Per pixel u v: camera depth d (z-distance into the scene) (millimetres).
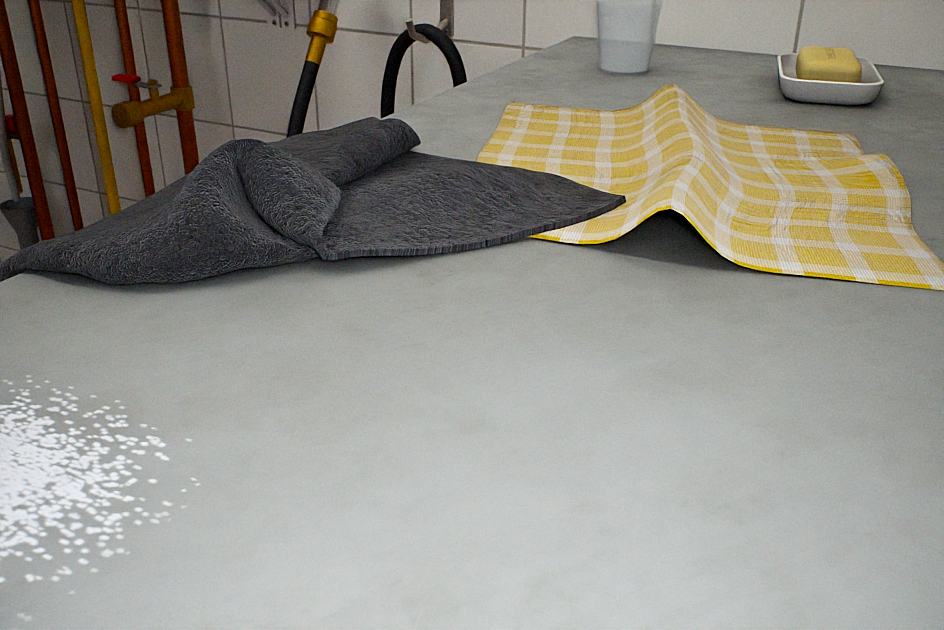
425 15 1099
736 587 254
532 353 372
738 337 386
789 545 270
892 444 316
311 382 351
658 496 290
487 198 498
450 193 490
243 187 462
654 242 479
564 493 291
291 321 396
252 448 312
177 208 426
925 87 802
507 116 703
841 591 253
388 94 1102
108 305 409
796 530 276
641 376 357
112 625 241
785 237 482
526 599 250
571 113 709
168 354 370
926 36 867
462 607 247
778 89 792
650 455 310
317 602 248
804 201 532
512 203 503
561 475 300
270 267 448
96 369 359
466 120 695
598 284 432
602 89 788
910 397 344
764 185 556
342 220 457
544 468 303
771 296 422
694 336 386
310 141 583
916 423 328
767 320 400
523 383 351
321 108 1224
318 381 352
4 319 397
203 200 427
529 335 386
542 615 245
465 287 428
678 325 395
